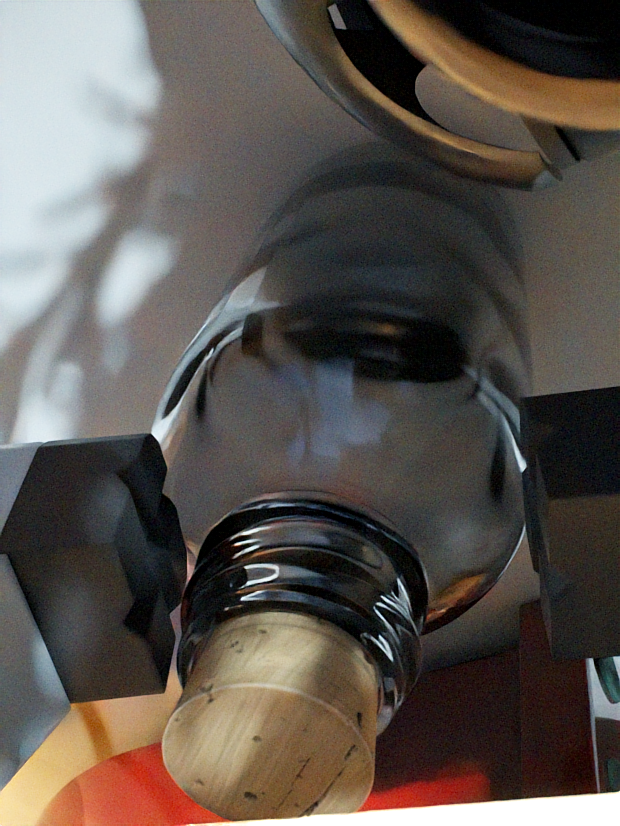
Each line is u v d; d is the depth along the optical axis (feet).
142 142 0.511
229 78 0.491
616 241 0.508
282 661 0.234
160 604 0.292
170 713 0.706
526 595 0.622
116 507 0.267
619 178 0.493
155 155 0.514
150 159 0.515
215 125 0.503
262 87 0.491
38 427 0.602
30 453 0.292
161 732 0.717
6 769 0.270
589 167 0.492
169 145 0.510
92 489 0.275
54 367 0.581
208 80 0.492
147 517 0.295
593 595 0.268
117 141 0.512
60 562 0.259
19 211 0.537
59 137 0.515
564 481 0.255
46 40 0.492
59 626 0.272
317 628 0.248
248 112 0.498
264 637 0.242
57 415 0.597
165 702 0.702
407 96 0.296
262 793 0.243
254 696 0.228
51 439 0.606
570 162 0.254
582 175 0.494
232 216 0.525
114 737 0.725
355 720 0.231
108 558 0.259
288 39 0.241
